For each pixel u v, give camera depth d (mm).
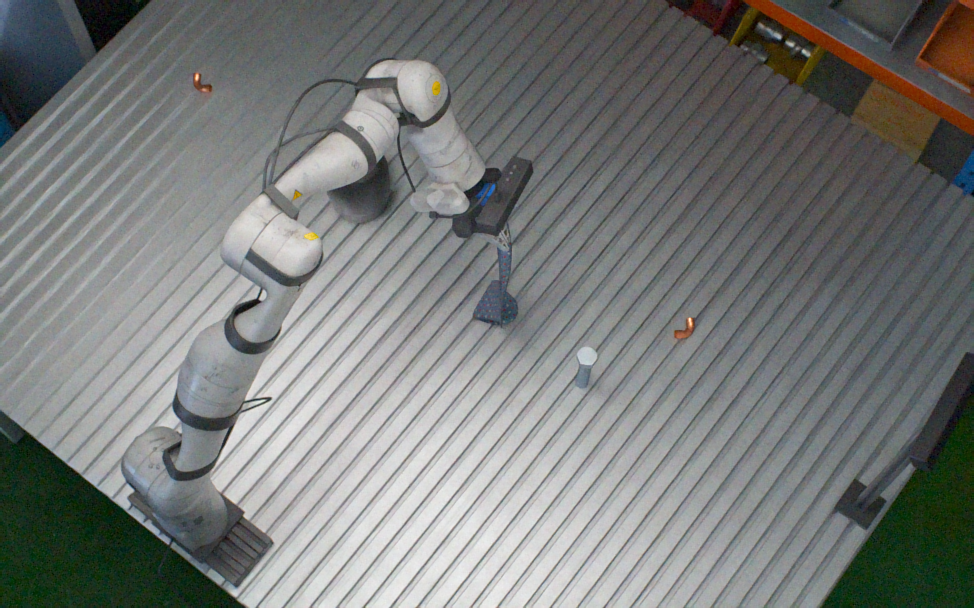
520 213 2587
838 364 2504
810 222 2588
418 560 2360
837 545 2390
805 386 2476
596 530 2382
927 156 3016
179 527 2214
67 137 2631
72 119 2647
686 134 2649
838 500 2405
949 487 3298
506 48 2709
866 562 3234
